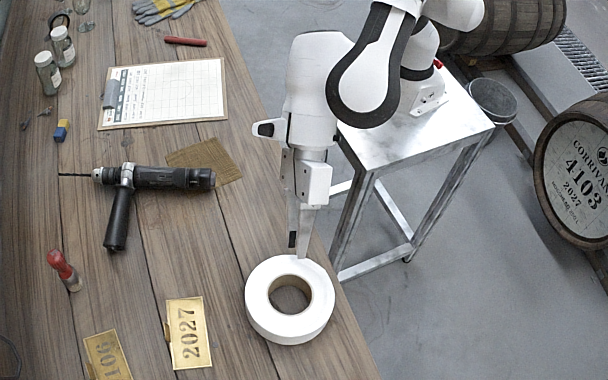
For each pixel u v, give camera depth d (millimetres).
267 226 933
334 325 829
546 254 2005
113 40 1223
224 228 920
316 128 699
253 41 2628
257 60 2531
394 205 1902
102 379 709
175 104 1088
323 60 673
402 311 1784
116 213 847
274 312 776
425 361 1668
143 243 879
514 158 2335
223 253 888
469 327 1765
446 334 1740
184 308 812
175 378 735
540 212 2146
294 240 814
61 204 901
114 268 838
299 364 779
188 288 838
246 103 1120
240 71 1185
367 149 1126
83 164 966
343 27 2804
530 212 2138
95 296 799
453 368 1658
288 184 779
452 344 1717
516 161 2324
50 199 904
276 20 2773
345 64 590
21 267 804
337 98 598
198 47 1227
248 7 2832
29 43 1195
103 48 1197
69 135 1008
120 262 847
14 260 810
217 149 1028
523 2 2225
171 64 1170
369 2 3022
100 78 1126
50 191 915
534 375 1651
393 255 1768
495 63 2761
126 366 731
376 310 1776
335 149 2220
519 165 2310
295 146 723
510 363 1680
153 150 1010
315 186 699
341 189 1919
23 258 816
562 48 3158
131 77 1129
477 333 1751
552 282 1919
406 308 1793
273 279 812
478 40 2314
